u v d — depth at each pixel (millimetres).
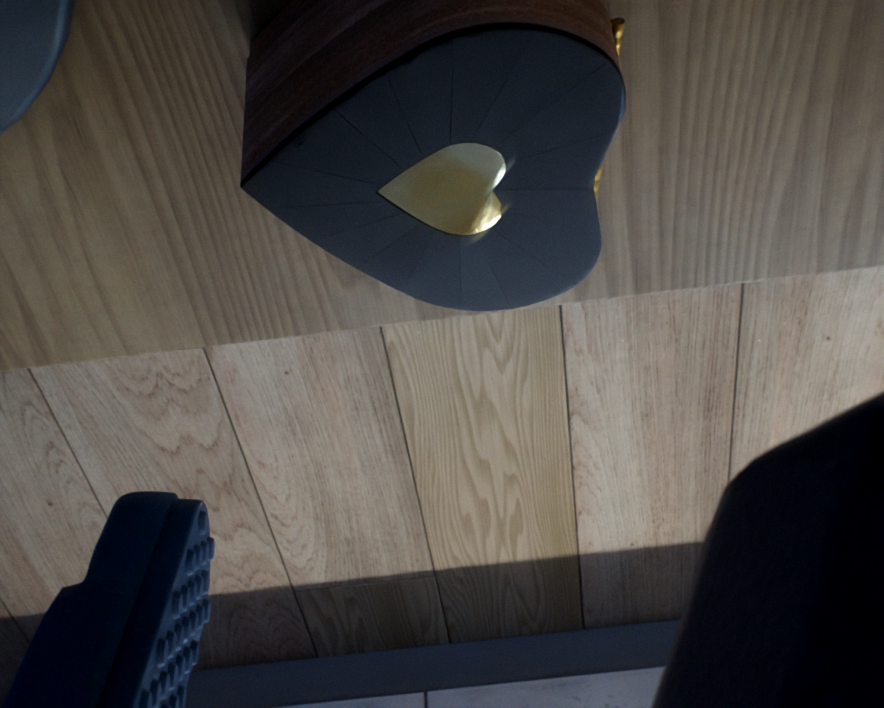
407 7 318
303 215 341
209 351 1596
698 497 1868
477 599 2036
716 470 1823
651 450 1783
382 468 1782
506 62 309
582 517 1889
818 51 382
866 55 384
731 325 1608
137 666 138
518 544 1932
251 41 370
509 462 1787
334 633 2088
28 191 406
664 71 385
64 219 415
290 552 1917
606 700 1980
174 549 157
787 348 1645
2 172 400
